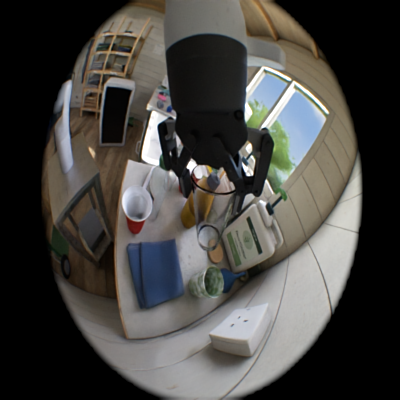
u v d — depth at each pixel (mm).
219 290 242
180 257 316
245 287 349
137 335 104
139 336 106
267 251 292
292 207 341
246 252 361
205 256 377
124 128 1193
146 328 133
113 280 558
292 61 223
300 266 159
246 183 114
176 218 388
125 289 161
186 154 114
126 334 86
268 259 399
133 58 977
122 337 76
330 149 152
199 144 105
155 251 255
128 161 360
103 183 906
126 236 236
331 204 156
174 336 144
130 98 958
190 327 187
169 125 112
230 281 321
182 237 362
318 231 190
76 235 398
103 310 162
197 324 199
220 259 385
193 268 321
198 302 259
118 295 138
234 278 320
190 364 55
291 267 205
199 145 106
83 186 214
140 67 1206
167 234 331
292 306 74
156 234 305
